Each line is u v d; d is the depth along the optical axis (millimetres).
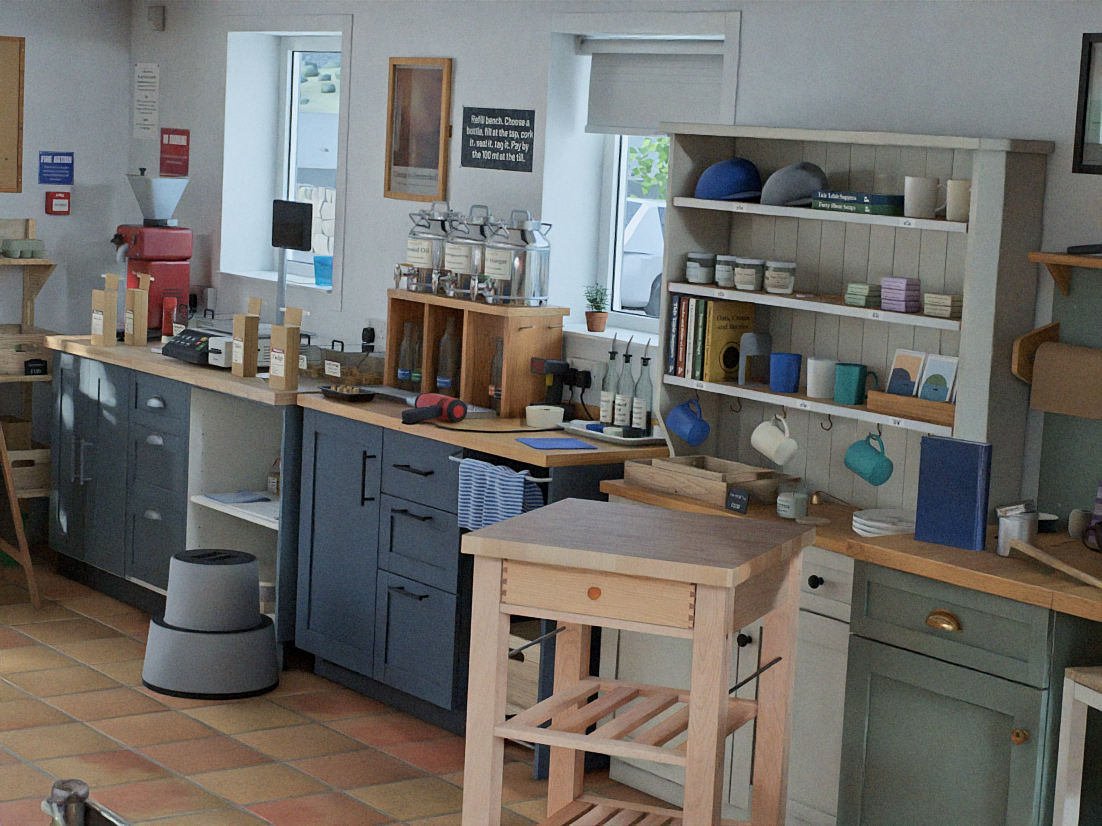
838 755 5583
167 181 8531
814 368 5896
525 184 7147
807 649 5657
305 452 7237
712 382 6138
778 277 5984
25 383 9093
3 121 8934
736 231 6346
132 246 8526
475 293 6901
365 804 6025
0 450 7949
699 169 6272
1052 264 5363
